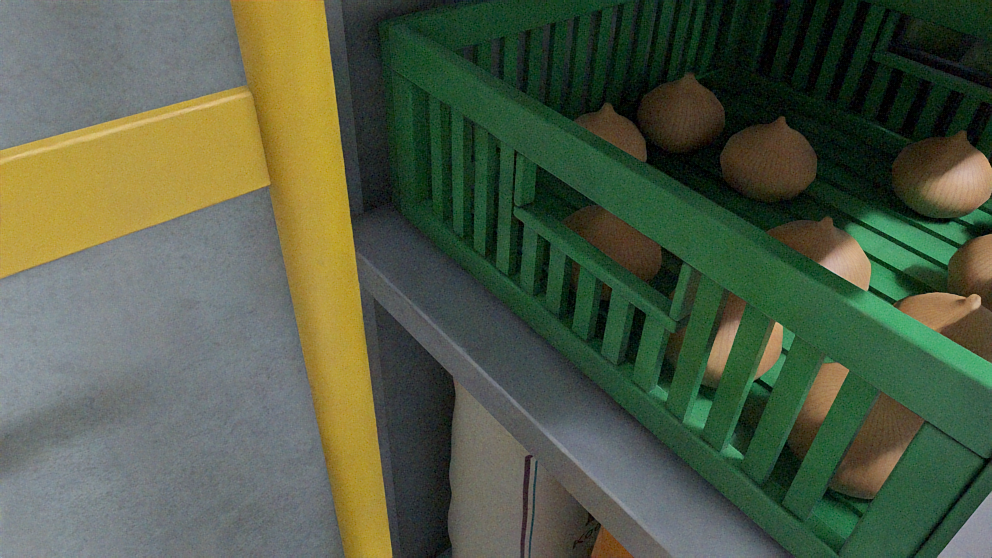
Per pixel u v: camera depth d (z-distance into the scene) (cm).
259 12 18.4
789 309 28.0
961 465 24.7
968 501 25.0
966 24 53.7
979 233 53.9
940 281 48.8
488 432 62.0
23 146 17.5
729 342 37.6
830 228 42.8
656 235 32.3
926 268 50.5
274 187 22.2
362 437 30.3
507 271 44.7
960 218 54.7
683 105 57.2
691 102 57.2
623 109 63.7
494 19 49.2
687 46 65.6
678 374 35.3
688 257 31.3
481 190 43.4
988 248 43.7
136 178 19.4
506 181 40.9
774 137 52.6
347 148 51.0
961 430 24.2
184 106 19.4
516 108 37.0
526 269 42.8
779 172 52.1
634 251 43.1
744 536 35.0
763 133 53.1
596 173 34.0
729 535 35.0
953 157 51.7
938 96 57.4
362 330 27.3
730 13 67.0
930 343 24.2
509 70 53.0
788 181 52.4
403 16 45.5
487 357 43.6
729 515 35.9
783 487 35.8
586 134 34.5
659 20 60.9
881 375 25.8
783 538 33.4
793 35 65.1
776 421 31.3
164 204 20.3
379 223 53.8
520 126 37.3
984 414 23.3
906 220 54.6
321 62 20.0
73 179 18.4
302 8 18.8
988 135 55.6
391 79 46.6
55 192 18.2
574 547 74.1
